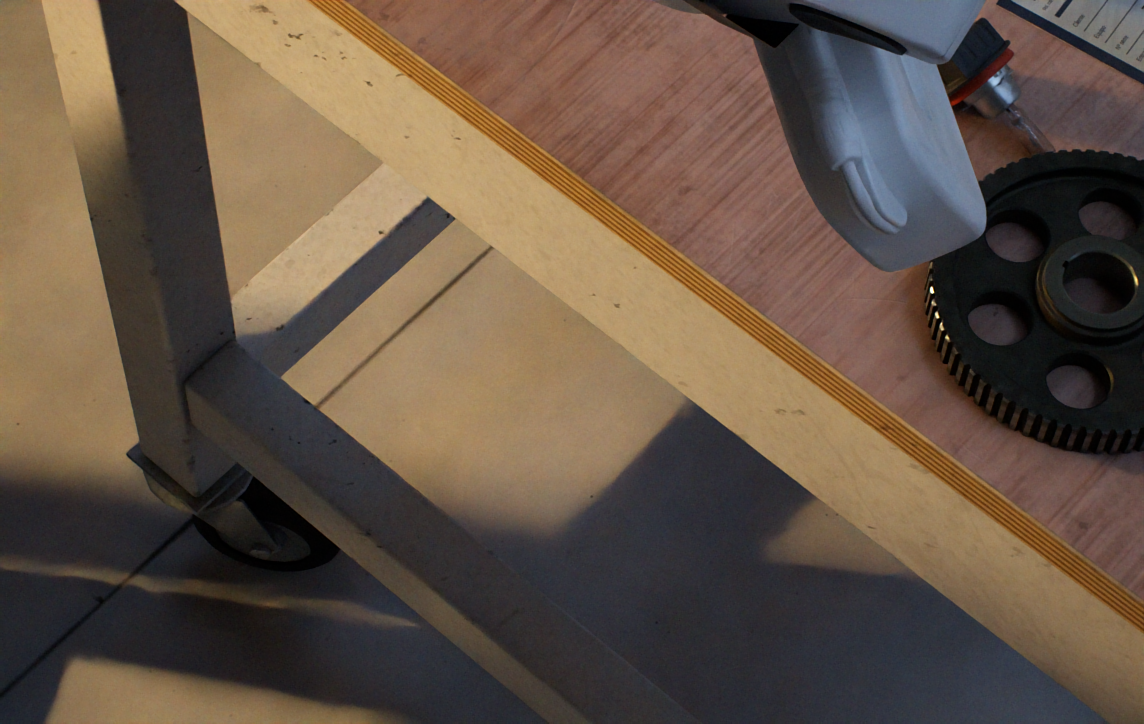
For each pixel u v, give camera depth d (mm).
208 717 1770
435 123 1057
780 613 1820
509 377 1903
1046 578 963
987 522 965
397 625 1807
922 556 1017
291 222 1960
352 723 1772
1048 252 969
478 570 1529
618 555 1838
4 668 1783
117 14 1295
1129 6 1043
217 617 1806
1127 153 1011
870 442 986
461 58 1022
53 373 1893
